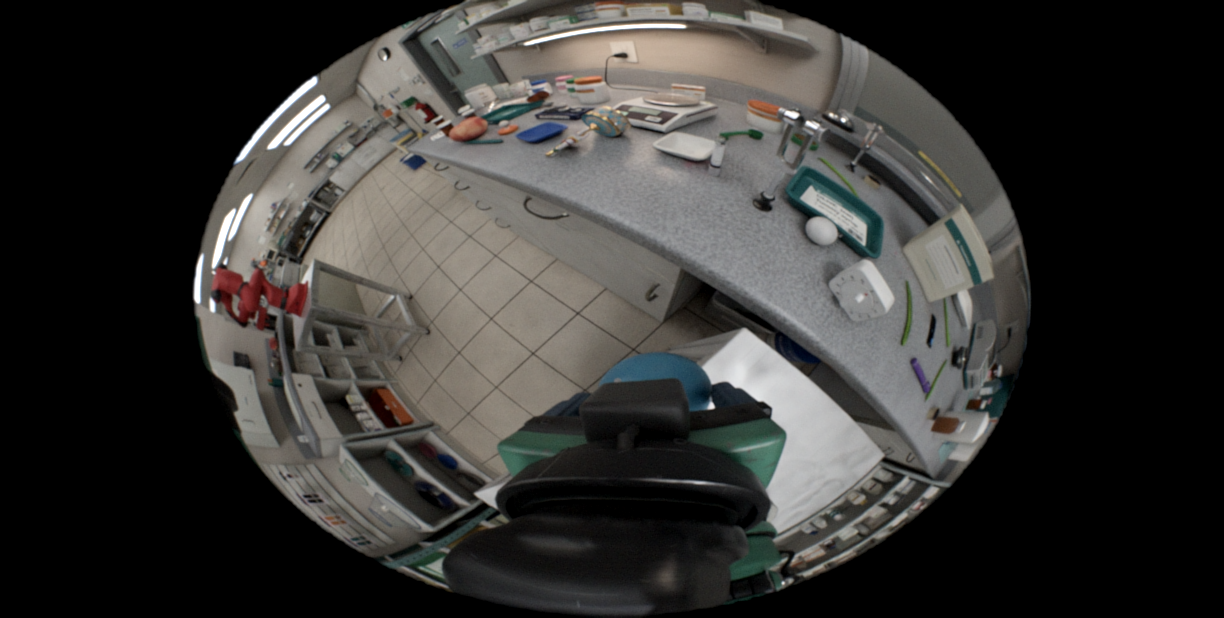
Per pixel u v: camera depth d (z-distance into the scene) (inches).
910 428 4.54
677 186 11.21
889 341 7.42
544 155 13.25
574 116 14.06
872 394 6.93
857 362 7.62
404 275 56.03
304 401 13.17
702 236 10.27
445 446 37.06
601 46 9.80
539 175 12.59
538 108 17.08
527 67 16.90
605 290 47.38
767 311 9.36
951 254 3.68
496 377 45.06
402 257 58.31
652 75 14.36
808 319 8.69
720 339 11.14
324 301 38.01
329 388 24.84
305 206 63.23
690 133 12.69
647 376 5.61
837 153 11.37
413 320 46.59
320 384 22.11
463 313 49.81
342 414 25.93
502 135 15.43
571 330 46.03
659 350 43.24
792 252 9.57
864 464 4.91
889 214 9.24
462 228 57.03
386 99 31.80
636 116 12.43
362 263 62.66
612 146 12.78
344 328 42.86
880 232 8.03
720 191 10.88
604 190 11.59
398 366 48.53
